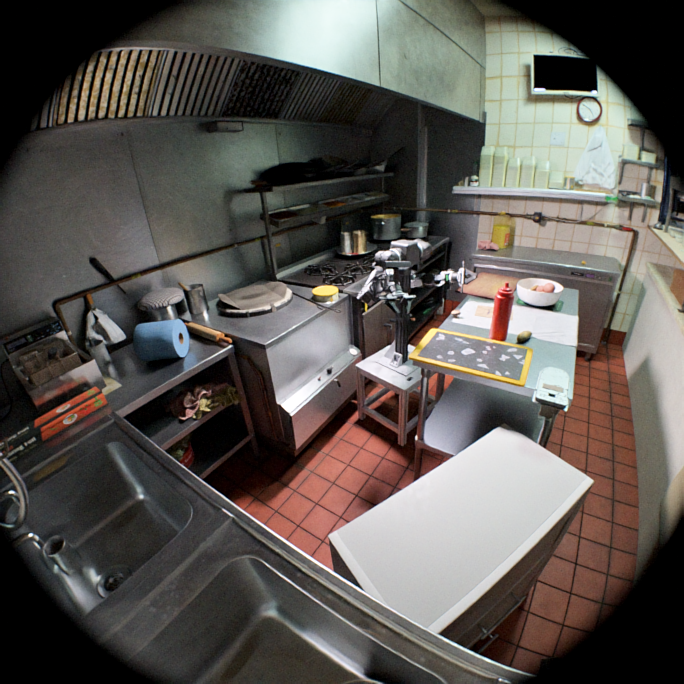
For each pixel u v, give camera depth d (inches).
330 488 74.89
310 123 99.48
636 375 90.80
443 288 143.10
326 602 25.17
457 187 117.05
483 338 57.67
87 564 38.29
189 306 79.30
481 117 108.37
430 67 69.23
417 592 28.78
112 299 68.92
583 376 103.51
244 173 89.35
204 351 66.31
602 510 62.48
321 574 26.79
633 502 62.48
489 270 117.26
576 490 36.16
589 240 109.80
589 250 111.15
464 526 34.18
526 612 48.43
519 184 109.42
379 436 88.13
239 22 30.97
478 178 117.73
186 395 66.49
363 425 92.23
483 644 45.26
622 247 104.32
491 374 48.13
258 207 96.38
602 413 87.77
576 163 101.65
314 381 77.01
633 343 102.06
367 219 147.73
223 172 83.90
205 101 68.18
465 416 68.62
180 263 79.21
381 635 22.71
